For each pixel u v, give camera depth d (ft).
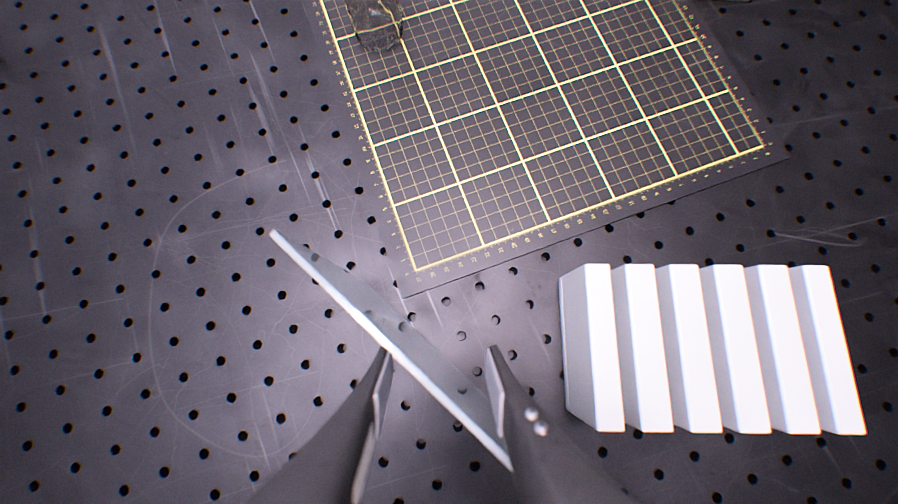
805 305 0.604
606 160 0.823
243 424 0.714
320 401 0.754
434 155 0.829
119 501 0.686
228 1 0.943
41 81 0.894
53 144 0.855
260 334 0.753
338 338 0.749
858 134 0.842
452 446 0.702
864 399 0.714
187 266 0.786
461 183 0.813
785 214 0.800
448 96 0.863
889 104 0.858
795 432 0.552
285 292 0.797
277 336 0.752
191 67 0.899
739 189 0.814
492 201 0.803
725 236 0.790
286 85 0.885
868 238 0.786
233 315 0.762
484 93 0.864
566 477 0.212
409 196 0.808
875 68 0.880
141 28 0.926
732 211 0.803
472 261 0.773
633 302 0.597
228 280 0.779
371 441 0.291
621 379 0.622
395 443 0.704
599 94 0.861
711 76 0.869
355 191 0.824
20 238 0.804
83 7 0.950
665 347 0.621
